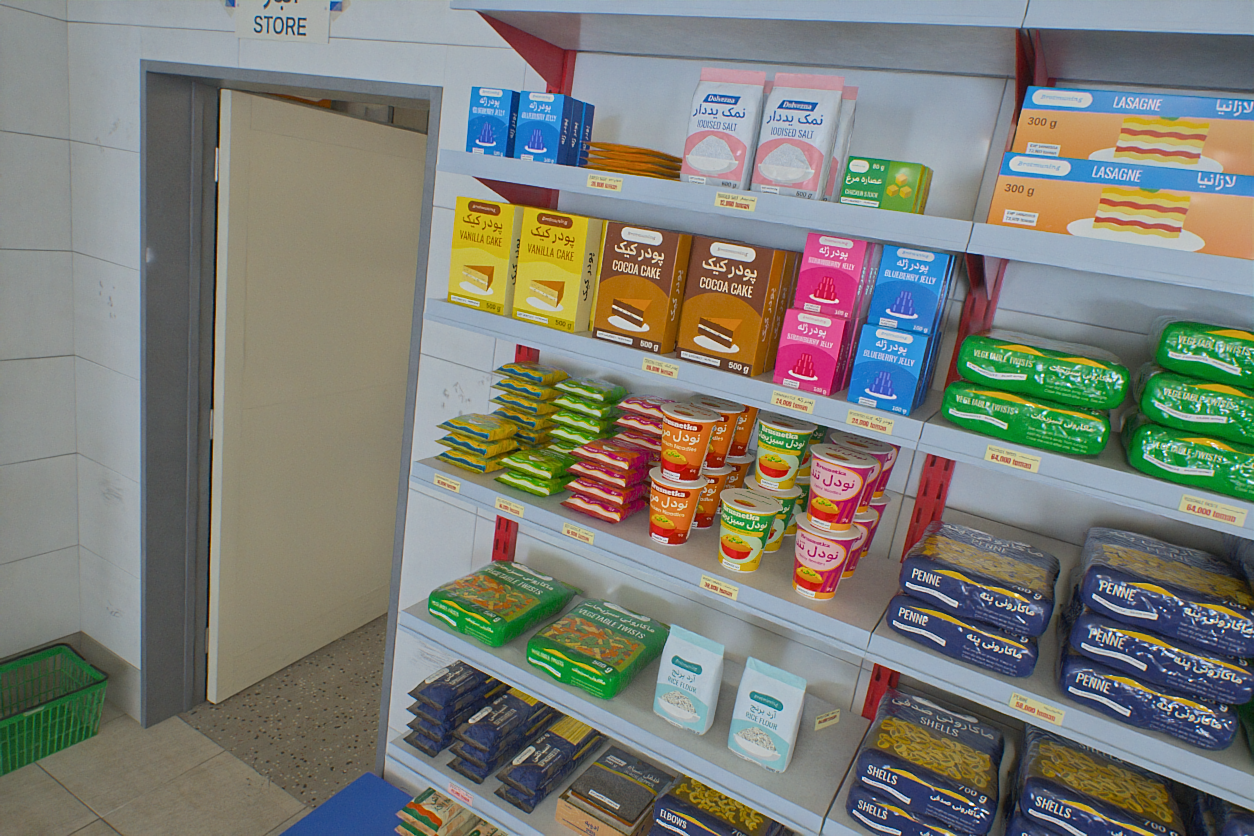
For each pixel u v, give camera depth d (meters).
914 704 1.258
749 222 1.414
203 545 2.702
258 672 2.997
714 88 1.106
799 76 1.059
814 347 1.077
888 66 1.229
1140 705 0.943
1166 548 1.055
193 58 2.081
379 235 3.020
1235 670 0.893
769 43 1.203
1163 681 0.928
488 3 1.223
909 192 0.991
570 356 1.243
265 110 2.460
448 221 1.746
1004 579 1.021
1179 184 0.854
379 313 3.120
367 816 1.938
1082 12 0.864
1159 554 1.026
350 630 3.418
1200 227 0.851
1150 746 0.934
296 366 2.813
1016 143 0.975
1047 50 1.003
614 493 1.297
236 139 2.396
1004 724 1.328
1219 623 0.894
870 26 1.023
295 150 2.595
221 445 2.613
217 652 2.799
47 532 2.637
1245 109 0.865
